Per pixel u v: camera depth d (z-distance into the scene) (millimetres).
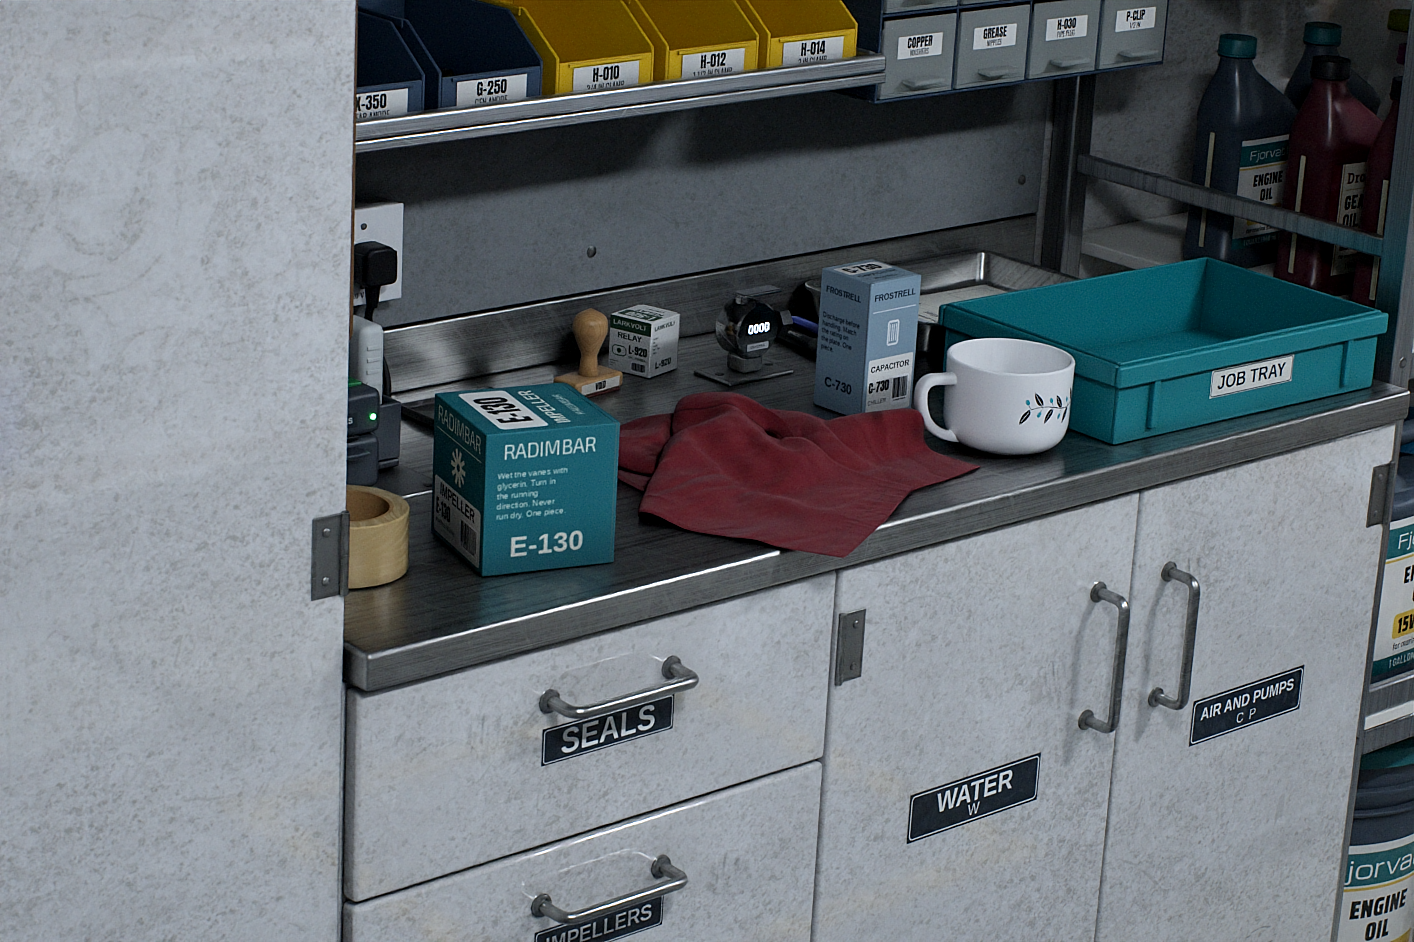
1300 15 3593
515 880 2460
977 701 2766
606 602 2428
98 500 2125
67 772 2168
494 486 2425
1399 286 3067
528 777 2439
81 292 2073
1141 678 2911
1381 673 3278
